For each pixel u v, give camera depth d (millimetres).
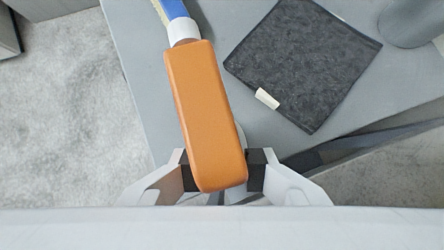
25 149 1190
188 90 72
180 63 73
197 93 72
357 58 311
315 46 318
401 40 334
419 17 297
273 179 79
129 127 1204
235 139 70
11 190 1145
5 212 51
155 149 321
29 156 1181
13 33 1287
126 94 1249
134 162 1160
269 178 82
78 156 1175
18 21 1367
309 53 316
